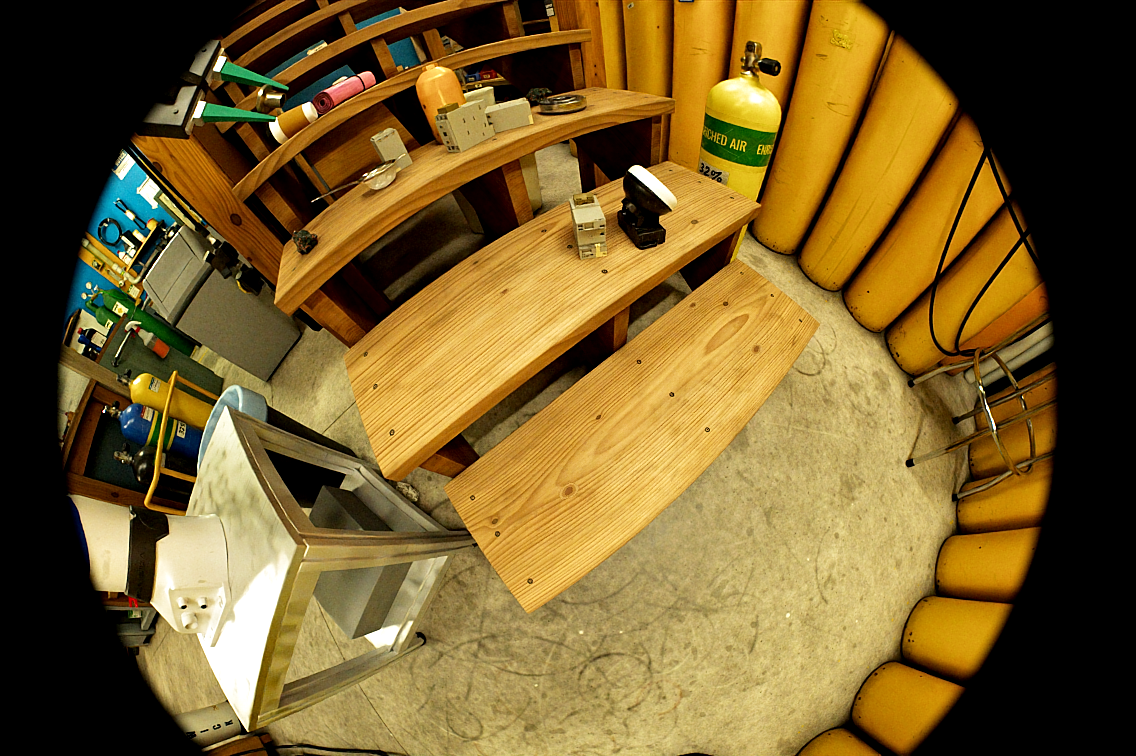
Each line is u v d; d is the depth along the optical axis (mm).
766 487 610
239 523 222
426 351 428
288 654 187
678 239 448
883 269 532
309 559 225
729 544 577
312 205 841
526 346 400
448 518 709
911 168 270
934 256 341
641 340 581
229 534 218
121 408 423
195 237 515
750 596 513
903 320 574
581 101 381
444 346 425
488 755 409
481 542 472
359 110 312
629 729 417
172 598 109
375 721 455
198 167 175
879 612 375
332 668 301
